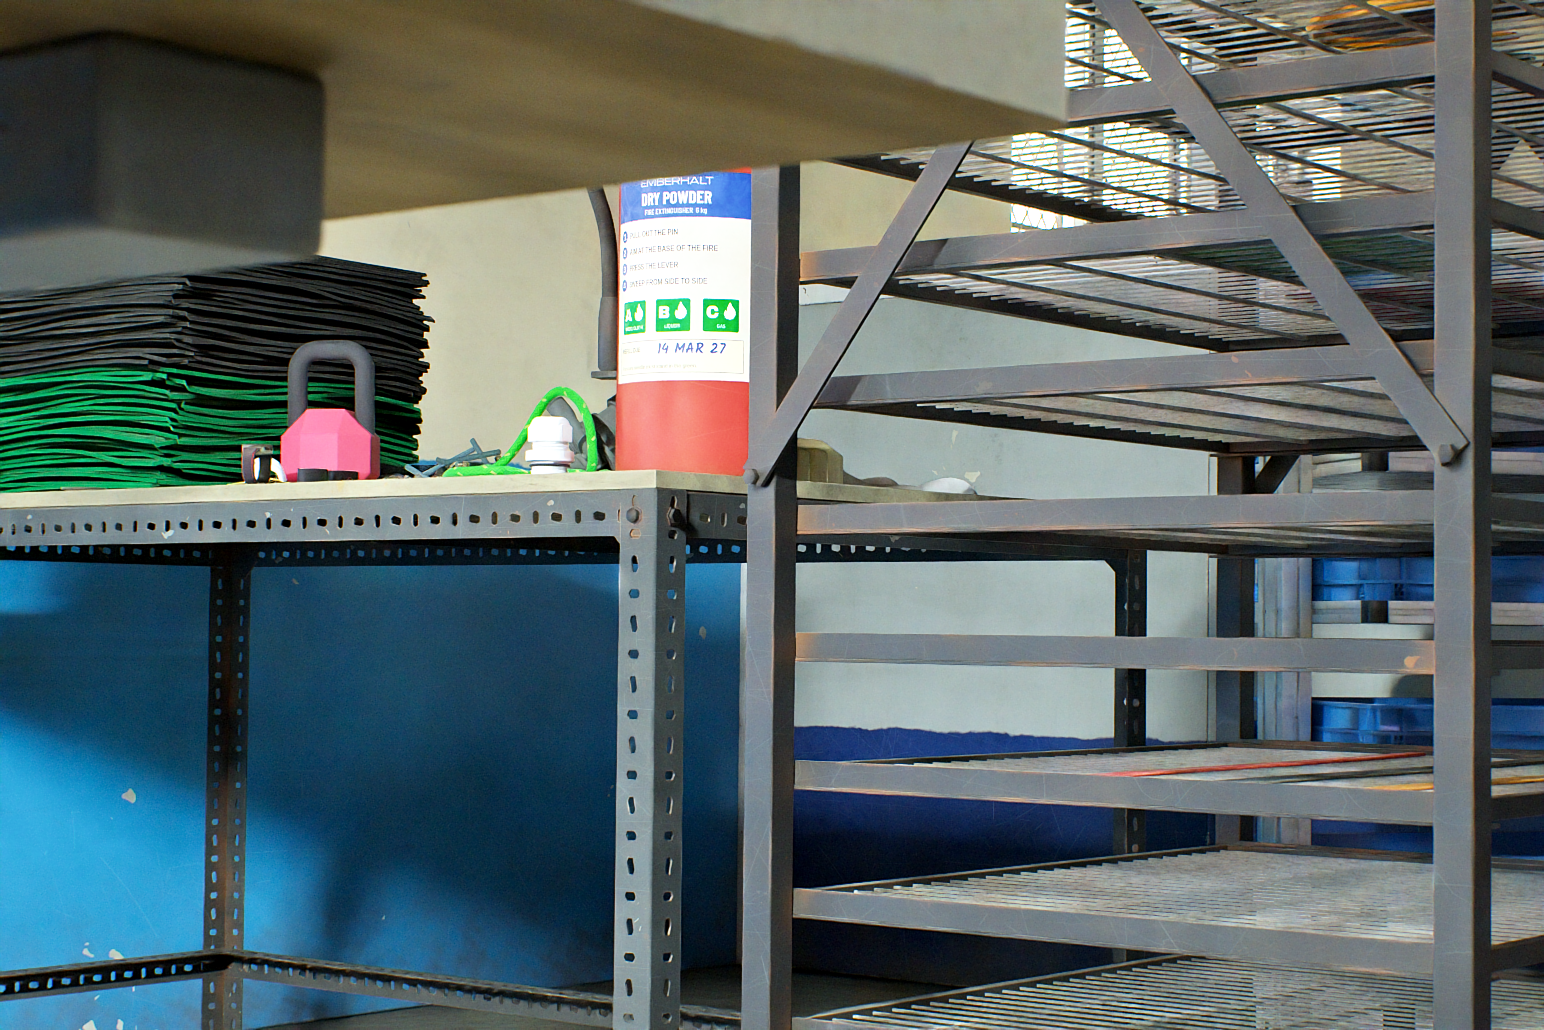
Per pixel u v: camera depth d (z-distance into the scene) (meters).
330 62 0.464
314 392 3.165
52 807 3.956
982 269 2.314
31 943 3.924
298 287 3.106
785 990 2.257
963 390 2.179
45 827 3.946
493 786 4.652
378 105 0.501
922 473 4.920
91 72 0.439
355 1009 4.401
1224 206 2.883
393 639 4.479
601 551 3.353
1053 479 4.745
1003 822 4.782
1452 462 1.874
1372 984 2.584
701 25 0.432
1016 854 4.763
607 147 0.543
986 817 4.805
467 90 0.486
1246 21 2.287
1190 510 2.046
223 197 0.455
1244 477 2.862
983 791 2.152
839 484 2.542
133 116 0.441
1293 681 3.489
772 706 2.251
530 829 4.720
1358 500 1.961
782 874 2.256
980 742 4.819
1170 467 4.600
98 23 0.435
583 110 0.504
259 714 4.257
